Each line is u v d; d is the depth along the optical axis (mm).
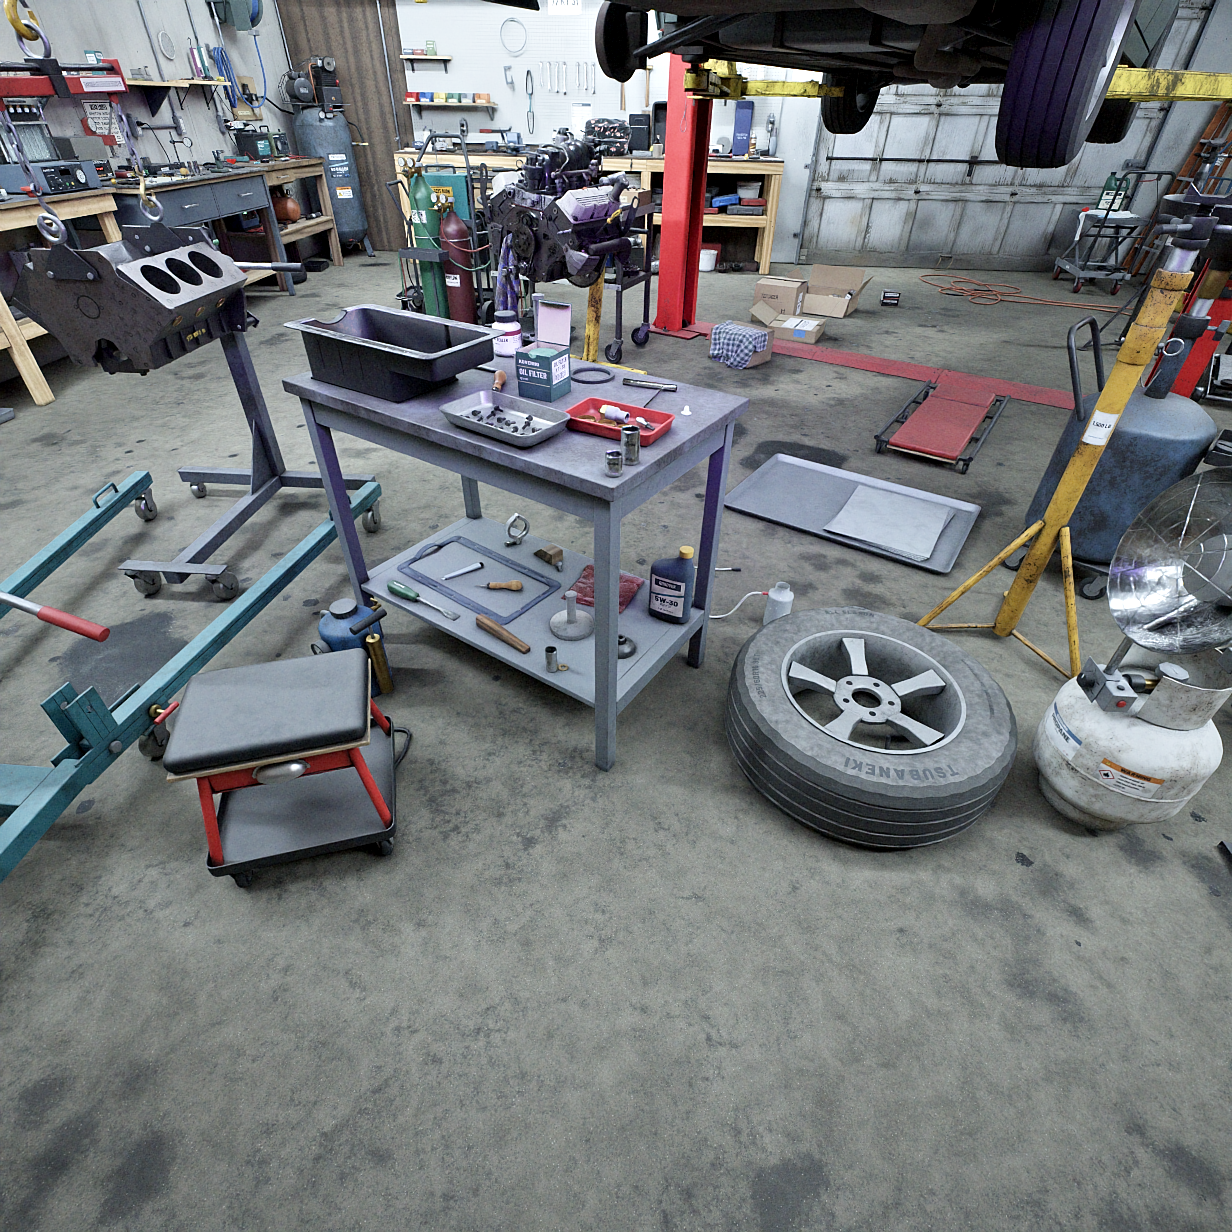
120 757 1667
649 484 1295
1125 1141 1075
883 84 4379
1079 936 1342
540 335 1476
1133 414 1974
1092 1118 1099
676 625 1772
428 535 2543
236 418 3441
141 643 2015
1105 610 2225
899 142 6393
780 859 1469
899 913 1374
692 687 1900
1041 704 1867
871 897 1401
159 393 3714
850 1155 1055
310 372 1593
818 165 6541
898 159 6435
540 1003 1226
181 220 4277
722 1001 1234
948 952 1312
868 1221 993
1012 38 1912
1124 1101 1118
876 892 1410
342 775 1511
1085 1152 1063
